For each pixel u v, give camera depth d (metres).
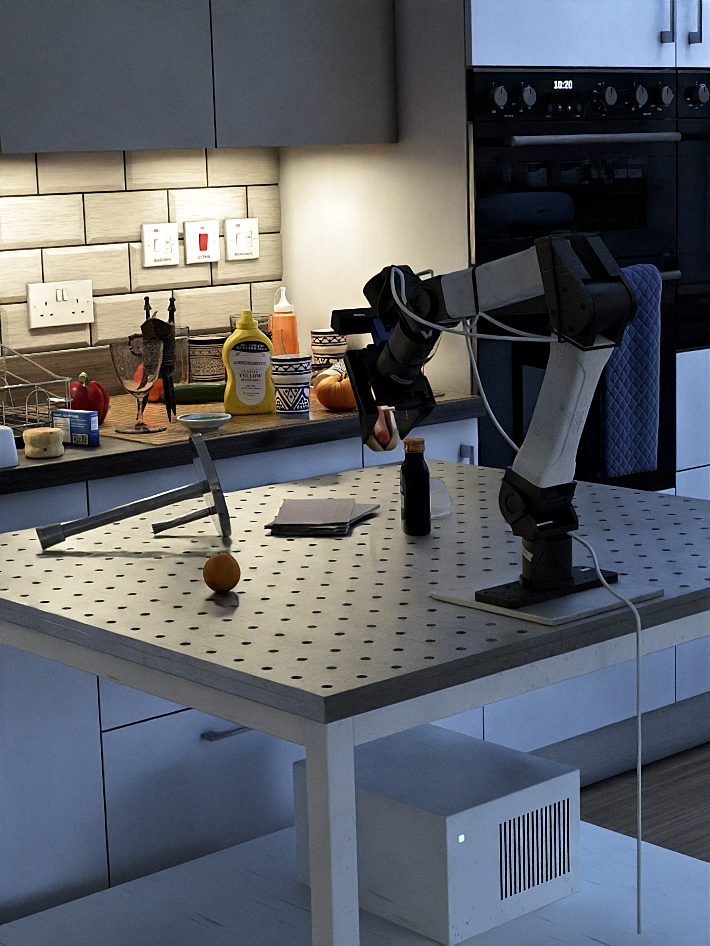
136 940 2.754
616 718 3.964
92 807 3.091
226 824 3.286
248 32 3.381
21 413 3.263
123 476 3.056
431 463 3.310
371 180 3.726
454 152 3.534
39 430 2.994
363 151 3.732
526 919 2.786
